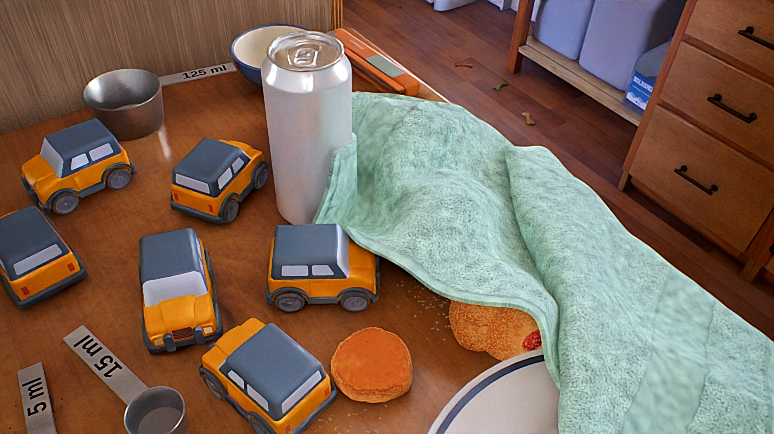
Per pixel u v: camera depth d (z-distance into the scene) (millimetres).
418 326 474
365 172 566
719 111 1561
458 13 2782
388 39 2597
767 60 1416
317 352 455
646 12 2208
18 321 464
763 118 1476
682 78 1609
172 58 706
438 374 446
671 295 498
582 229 510
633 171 1861
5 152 600
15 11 584
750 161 1546
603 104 2129
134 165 569
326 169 490
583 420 375
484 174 583
